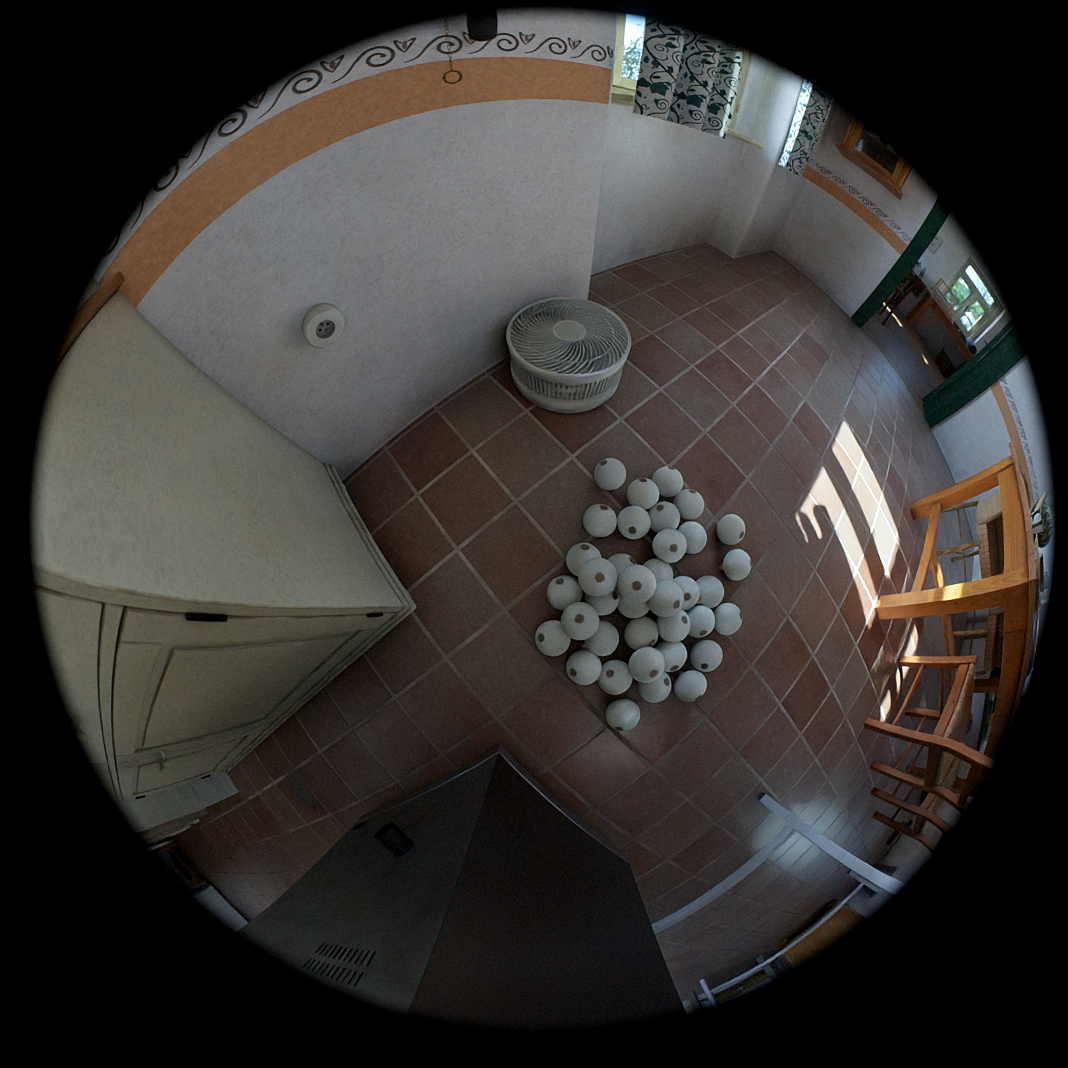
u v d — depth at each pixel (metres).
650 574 0.606
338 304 0.409
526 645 0.702
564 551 0.756
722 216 0.972
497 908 0.167
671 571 0.673
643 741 0.633
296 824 0.498
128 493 0.091
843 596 0.704
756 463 0.817
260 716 0.423
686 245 1.149
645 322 0.958
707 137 0.430
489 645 0.701
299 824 0.501
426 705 0.661
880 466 0.830
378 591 0.540
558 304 0.753
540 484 0.799
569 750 0.633
